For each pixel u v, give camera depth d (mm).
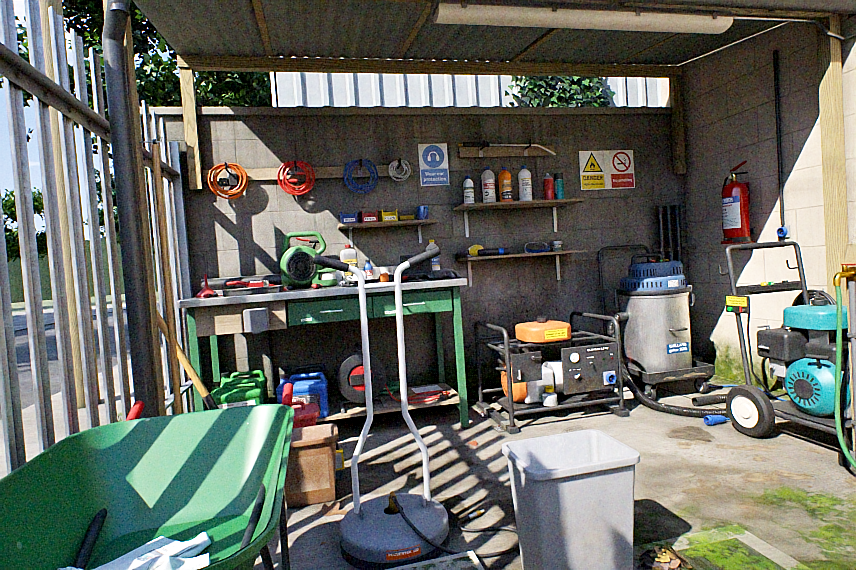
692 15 2360
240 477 1370
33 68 1402
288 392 1758
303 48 2968
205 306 2511
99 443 1335
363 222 3080
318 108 3142
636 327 3195
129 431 1383
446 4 2098
